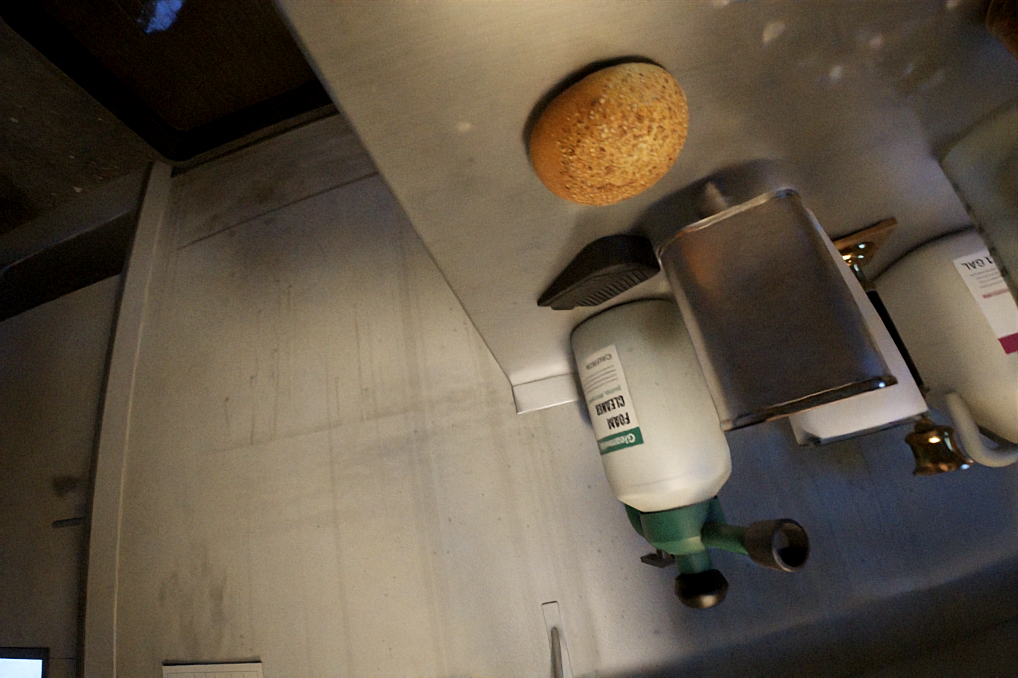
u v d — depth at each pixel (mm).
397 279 774
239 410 740
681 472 345
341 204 867
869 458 535
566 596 550
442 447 652
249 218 907
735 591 513
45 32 647
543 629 540
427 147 186
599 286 318
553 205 244
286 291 813
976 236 380
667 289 398
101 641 626
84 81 730
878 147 237
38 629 760
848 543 505
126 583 661
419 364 707
